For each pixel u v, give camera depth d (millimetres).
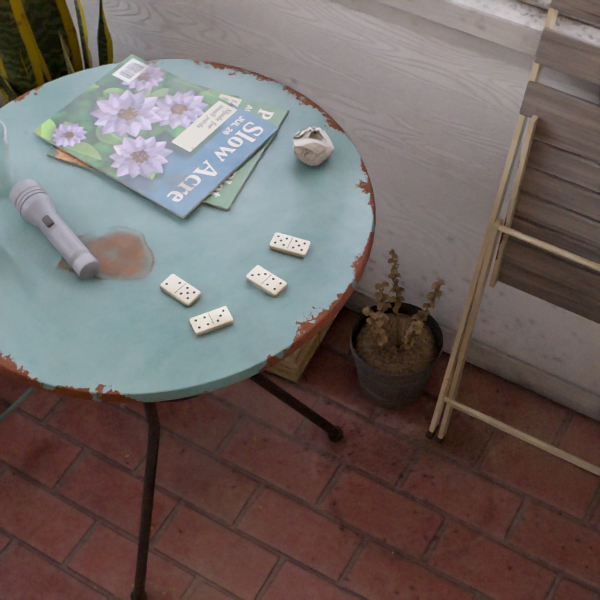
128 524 1908
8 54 1764
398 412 2044
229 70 1572
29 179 1382
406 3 1520
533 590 1825
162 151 1457
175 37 1882
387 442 2005
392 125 1757
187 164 1441
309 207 1405
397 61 1650
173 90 1532
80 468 1977
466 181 1760
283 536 1892
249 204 1409
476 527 1900
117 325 1291
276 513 1919
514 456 1984
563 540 1881
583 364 1939
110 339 1279
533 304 1893
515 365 2037
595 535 1885
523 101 1478
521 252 1656
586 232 1562
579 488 1942
